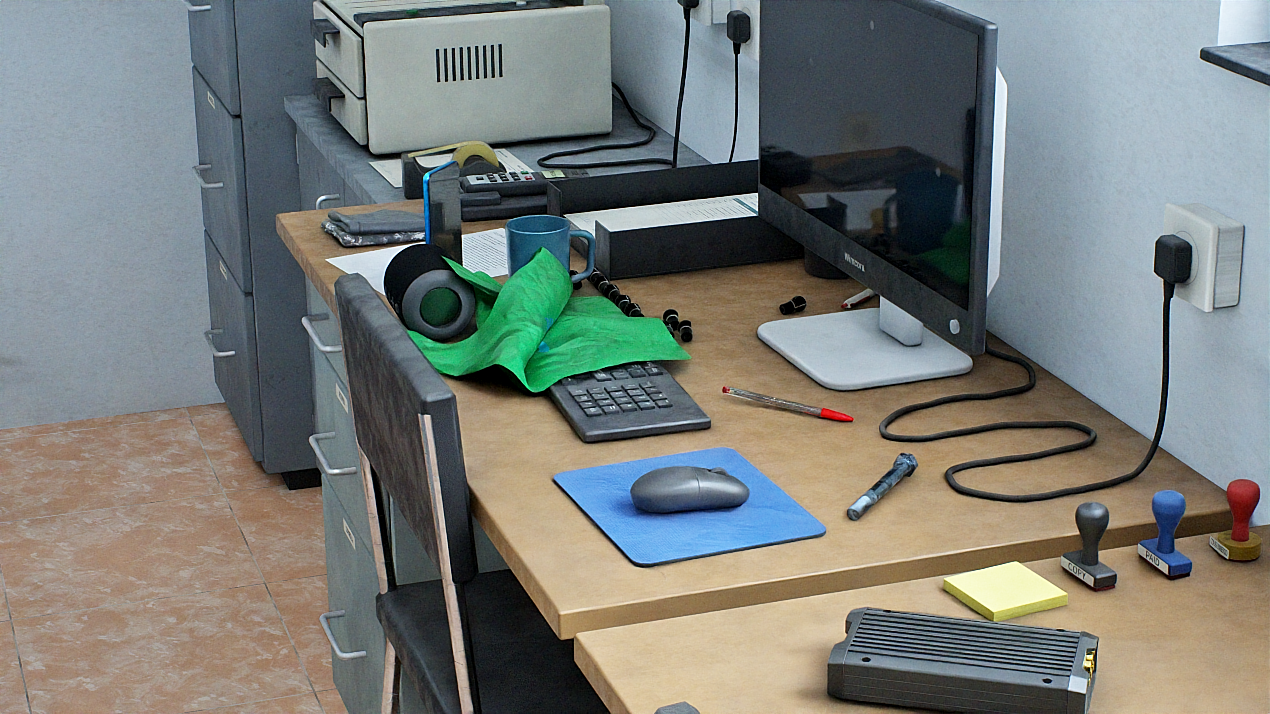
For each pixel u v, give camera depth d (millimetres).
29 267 4452
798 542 2169
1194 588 2070
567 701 2443
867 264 2585
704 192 3184
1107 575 2063
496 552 2992
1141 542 2126
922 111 2415
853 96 2562
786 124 2739
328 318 3100
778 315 2776
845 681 1870
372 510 2657
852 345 2642
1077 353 2537
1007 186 2647
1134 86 2360
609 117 3670
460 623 2305
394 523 2935
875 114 2517
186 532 4068
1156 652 1956
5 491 4245
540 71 3610
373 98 3540
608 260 2900
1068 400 2505
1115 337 2455
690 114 3619
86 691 3524
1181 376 2340
